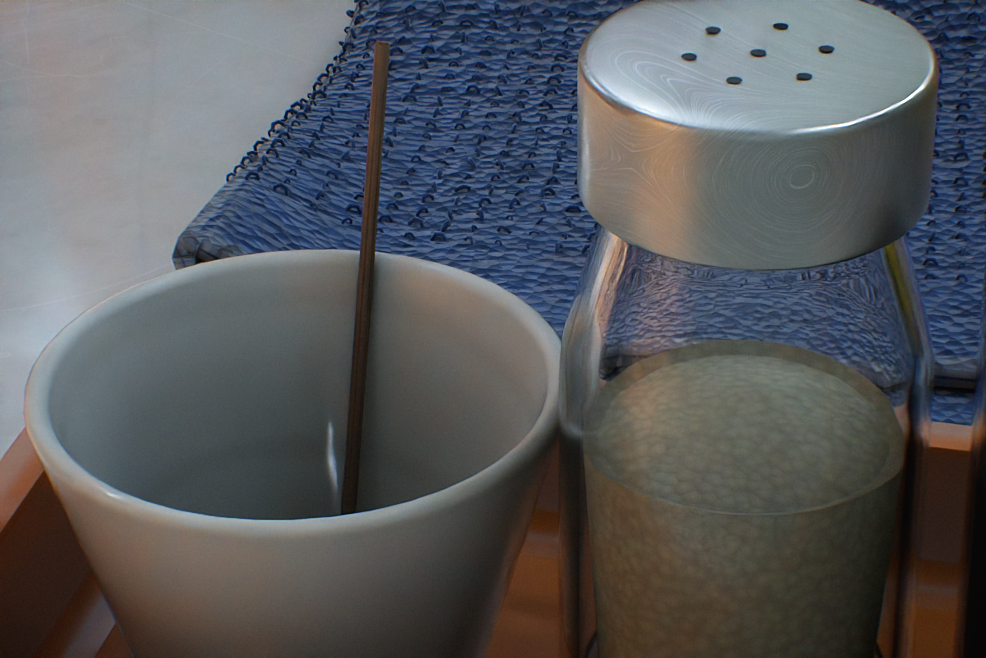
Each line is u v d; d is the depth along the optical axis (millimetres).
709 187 291
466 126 469
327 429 370
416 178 451
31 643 355
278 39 531
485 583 333
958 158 456
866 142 290
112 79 516
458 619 333
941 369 396
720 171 289
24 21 539
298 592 317
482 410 357
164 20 539
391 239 431
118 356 355
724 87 296
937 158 456
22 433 374
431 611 328
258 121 500
